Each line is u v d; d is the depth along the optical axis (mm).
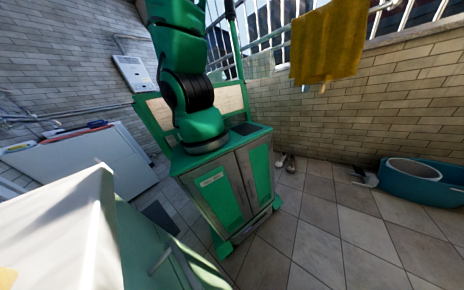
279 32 527
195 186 308
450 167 641
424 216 606
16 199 133
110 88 1572
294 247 599
